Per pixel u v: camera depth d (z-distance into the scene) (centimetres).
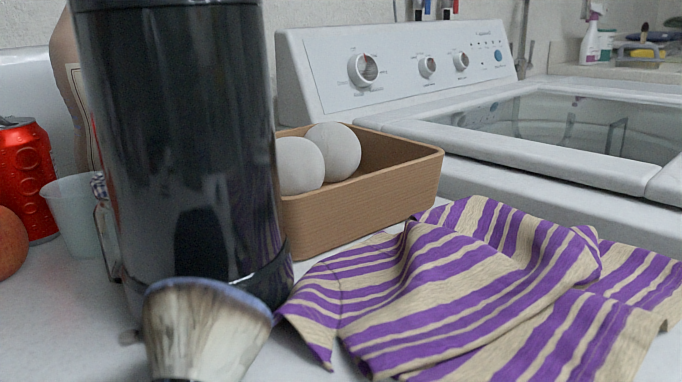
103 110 21.7
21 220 37.8
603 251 34.5
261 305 21.7
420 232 33.0
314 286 29.6
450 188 54.9
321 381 23.8
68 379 24.3
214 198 23.3
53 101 52.9
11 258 33.3
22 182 37.1
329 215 35.1
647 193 43.0
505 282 29.8
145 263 24.4
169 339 19.5
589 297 26.9
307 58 73.7
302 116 74.7
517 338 25.6
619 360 23.0
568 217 44.5
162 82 20.7
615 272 32.0
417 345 24.0
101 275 34.6
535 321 26.6
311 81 73.7
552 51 168.9
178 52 20.4
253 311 21.1
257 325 21.3
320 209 34.3
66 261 36.9
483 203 39.1
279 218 27.7
